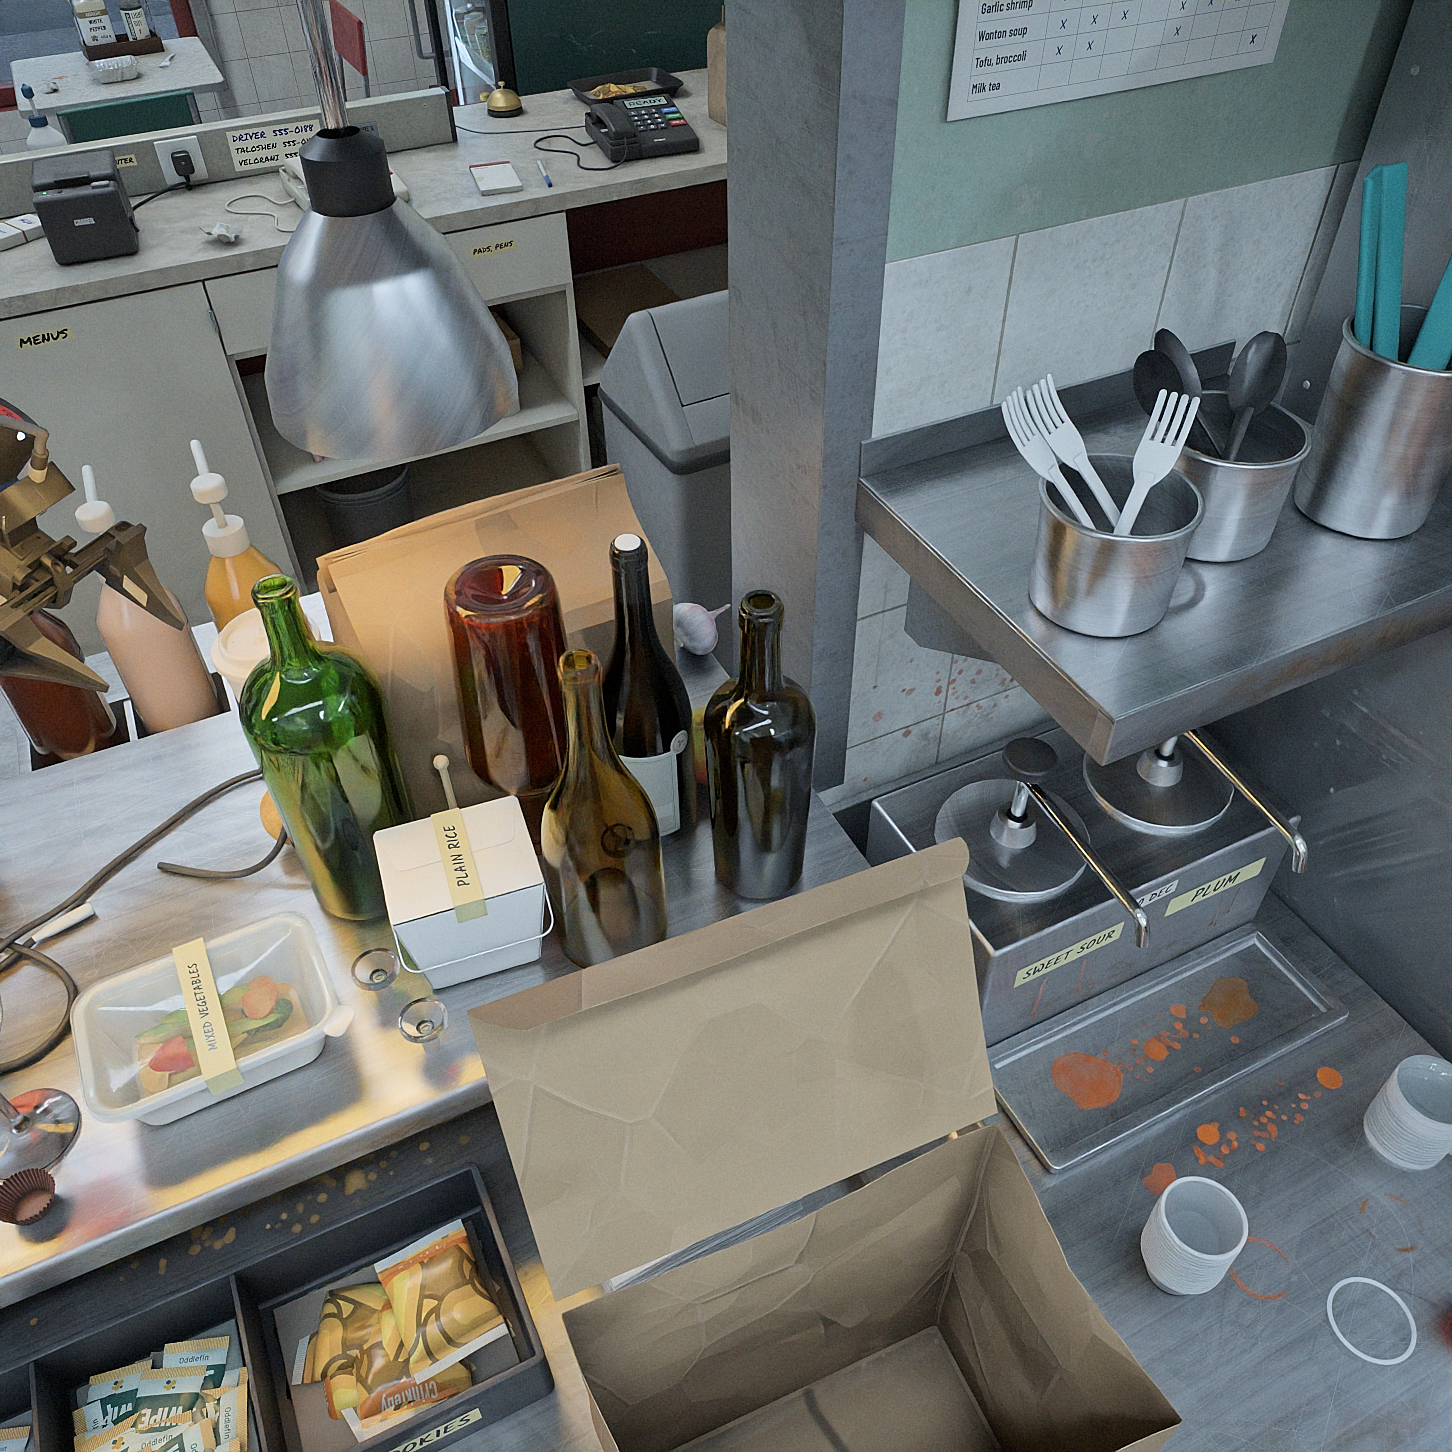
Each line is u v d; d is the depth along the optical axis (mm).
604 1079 594
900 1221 730
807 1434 845
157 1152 843
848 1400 860
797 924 567
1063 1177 979
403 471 2816
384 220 682
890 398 869
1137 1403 610
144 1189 823
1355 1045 1064
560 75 3096
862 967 632
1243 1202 962
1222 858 1025
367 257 678
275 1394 858
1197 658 744
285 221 2348
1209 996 1097
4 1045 906
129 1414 828
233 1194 829
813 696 1037
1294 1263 927
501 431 2749
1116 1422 638
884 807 1061
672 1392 768
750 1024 615
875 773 1154
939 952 646
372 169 667
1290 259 965
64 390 2254
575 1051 583
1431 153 836
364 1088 877
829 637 999
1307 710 1106
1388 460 789
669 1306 666
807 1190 650
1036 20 725
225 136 2463
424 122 2616
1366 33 853
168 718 1255
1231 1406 854
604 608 998
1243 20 793
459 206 2392
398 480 2794
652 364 2260
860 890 589
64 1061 895
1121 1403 626
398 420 710
